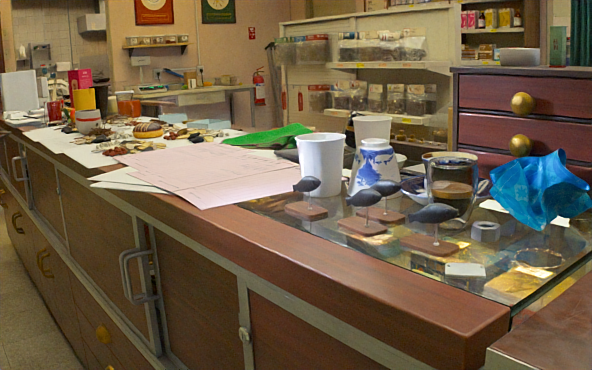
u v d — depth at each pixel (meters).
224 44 6.406
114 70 5.617
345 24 3.423
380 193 0.681
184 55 6.105
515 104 0.678
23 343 2.137
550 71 0.654
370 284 0.494
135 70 5.768
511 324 0.755
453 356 0.402
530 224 0.606
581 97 0.629
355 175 0.794
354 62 3.069
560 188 0.598
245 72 6.662
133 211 0.976
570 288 0.452
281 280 0.590
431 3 4.786
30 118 2.282
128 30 5.630
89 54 9.625
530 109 0.667
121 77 5.681
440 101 2.928
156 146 1.301
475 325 0.404
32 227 2.211
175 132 1.616
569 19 6.095
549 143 0.679
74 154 1.318
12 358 2.013
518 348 0.365
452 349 0.402
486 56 4.443
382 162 0.774
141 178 0.971
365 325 0.485
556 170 0.607
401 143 1.058
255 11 6.592
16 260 3.135
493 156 0.757
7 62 4.897
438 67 2.726
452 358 0.403
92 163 1.178
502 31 4.250
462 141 0.798
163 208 0.840
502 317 0.421
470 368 0.403
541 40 4.232
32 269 2.534
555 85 0.656
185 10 6.005
